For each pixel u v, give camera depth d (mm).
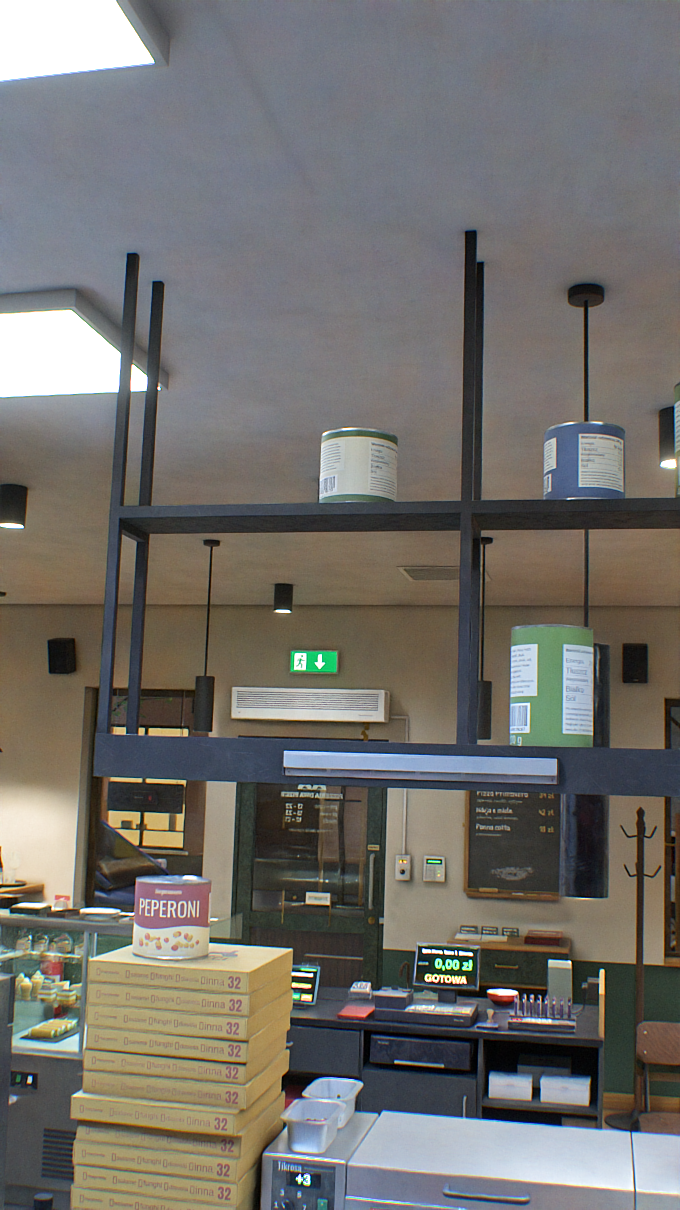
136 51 1738
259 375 3332
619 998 7160
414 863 7544
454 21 1716
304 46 1791
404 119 1988
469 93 1902
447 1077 4803
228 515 2415
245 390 3469
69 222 2413
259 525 2496
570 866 2454
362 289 2710
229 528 2537
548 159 2101
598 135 2013
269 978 2428
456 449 4023
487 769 2209
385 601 7653
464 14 1699
